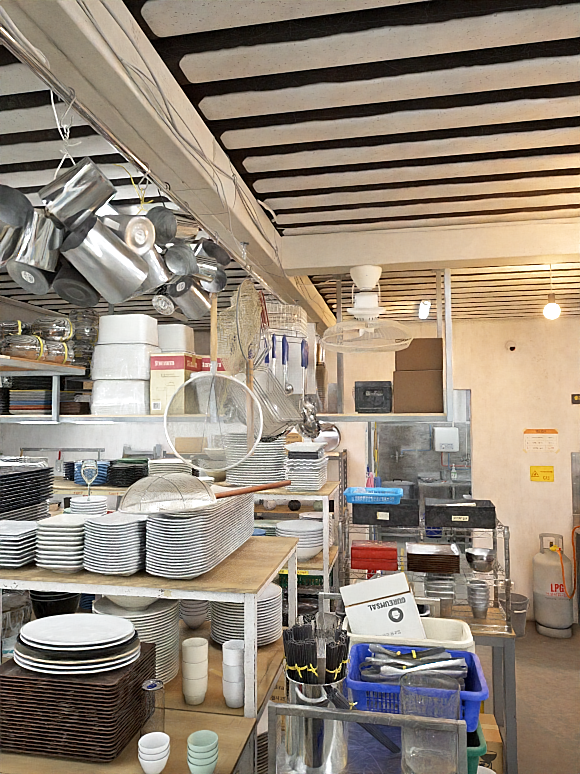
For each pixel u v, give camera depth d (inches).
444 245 106.53
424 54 56.06
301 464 127.95
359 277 110.20
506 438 210.55
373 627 59.75
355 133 71.77
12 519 88.15
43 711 54.21
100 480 139.35
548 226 103.18
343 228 108.40
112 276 41.06
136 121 55.42
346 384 222.85
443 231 106.69
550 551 193.99
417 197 93.04
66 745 53.37
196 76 59.55
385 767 42.63
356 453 220.74
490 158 80.23
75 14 41.21
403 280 150.74
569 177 85.62
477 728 51.67
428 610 69.81
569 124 71.11
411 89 62.09
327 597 67.47
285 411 109.61
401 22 52.47
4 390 135.80
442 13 51.71
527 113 67.15
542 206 100.36
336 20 53.40
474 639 115.11
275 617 80.39
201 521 65.08
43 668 55.49
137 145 60.35
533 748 127.15
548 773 118.29
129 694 56.77
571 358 207.70
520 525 208.09
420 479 354.65
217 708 63.42
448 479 354.23
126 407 128.45
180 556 65.79
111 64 46.52
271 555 77.17
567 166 81.60
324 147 76.97
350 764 43.01
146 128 56.78
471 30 52.58
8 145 75.31
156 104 54.94
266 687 68.26
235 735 58.07
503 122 69.20
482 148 75.96
